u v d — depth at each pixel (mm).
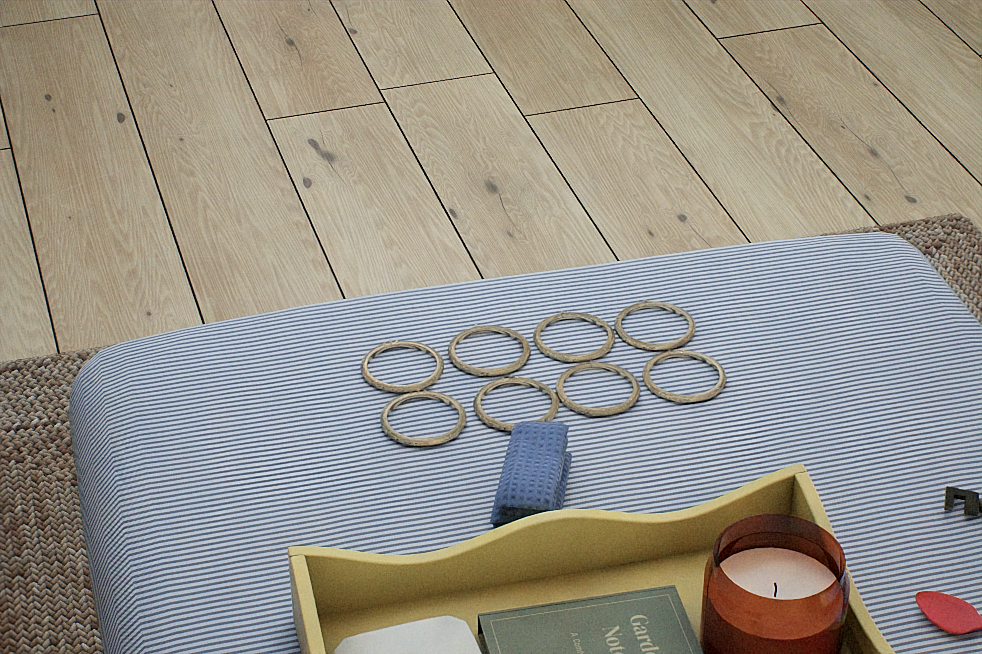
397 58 3237
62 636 2160
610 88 3153
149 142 3022
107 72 3203
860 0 3400
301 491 1612
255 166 2964
